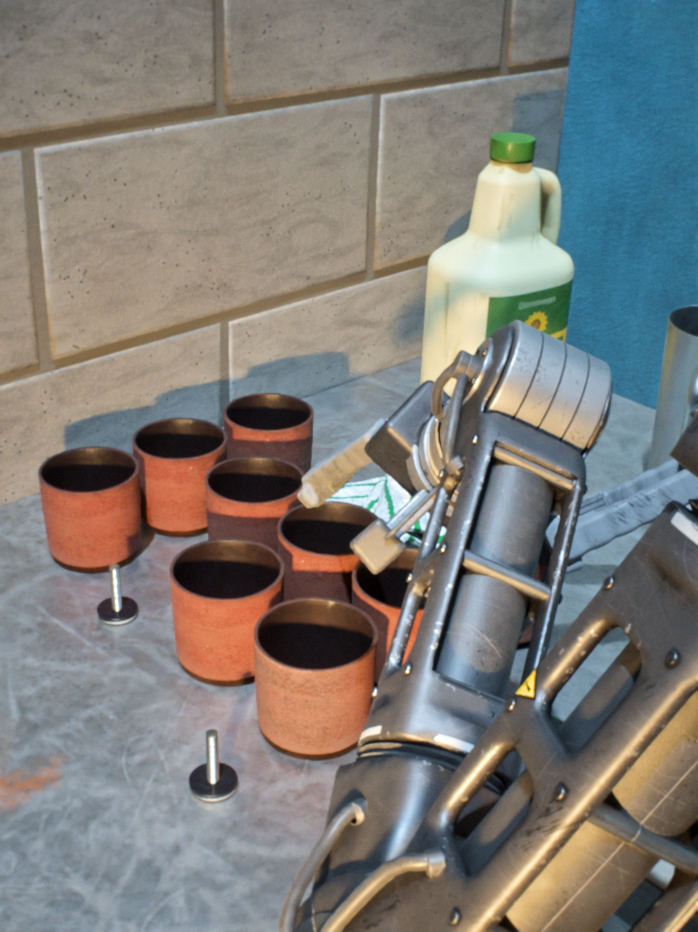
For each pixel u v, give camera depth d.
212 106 1.062
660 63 2.615
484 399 0.584
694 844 0.409
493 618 0.529
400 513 0.676
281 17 1.075
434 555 0.547
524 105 1.363
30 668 0.857
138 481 0.968
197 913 0.666
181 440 1.061
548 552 0.913
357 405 1.274
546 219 1.224
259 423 1.116
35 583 0.954
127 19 0.967
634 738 0.365
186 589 0.815
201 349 1.160
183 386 1.161
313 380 1.288
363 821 0.475
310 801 0.748
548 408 0.582
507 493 0.560
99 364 1.080
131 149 1.017
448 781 0.433
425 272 1.352
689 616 0.368
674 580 0.381
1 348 1.001
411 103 1.233
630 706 0.370
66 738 0.792
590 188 2.859
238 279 1.158
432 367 1.238
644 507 0.812
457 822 0.467
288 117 1.126
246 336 1.195
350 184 1.216
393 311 1.339
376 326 1.328
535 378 0.580
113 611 0.911
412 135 1.252
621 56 2.682
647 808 0.385
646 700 0.366
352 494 1.091
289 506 0.938
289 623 0.812
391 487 0.988
